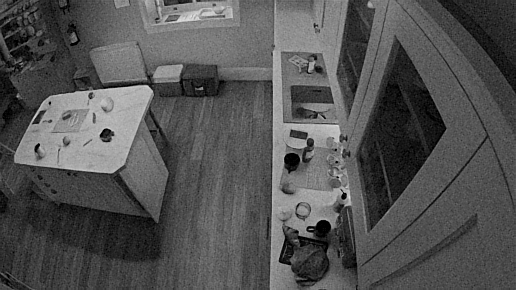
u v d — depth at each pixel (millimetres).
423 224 480
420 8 381
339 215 1387
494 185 268
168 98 3488
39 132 1984
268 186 2669
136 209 2273
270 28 3032
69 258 2124
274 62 2380
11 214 2350
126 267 2139
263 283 2089
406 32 548
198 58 3403
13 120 3489
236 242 2326
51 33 2645
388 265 625
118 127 1964
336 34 1273
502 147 231
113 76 3448
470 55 282
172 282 2083
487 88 237
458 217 356
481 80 248
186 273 2141
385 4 643
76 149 1841
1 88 3493
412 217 535
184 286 2065
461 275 316
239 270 2165
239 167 2811
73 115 2077
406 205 573
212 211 2516
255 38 3152
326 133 1870
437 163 447
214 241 2333
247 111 3288
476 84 280
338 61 1284
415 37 507
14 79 2916
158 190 2507
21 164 1769
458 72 330
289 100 2061
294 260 1331
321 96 2246
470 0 568
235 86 3576
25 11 2219
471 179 331
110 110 2082
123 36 3080
